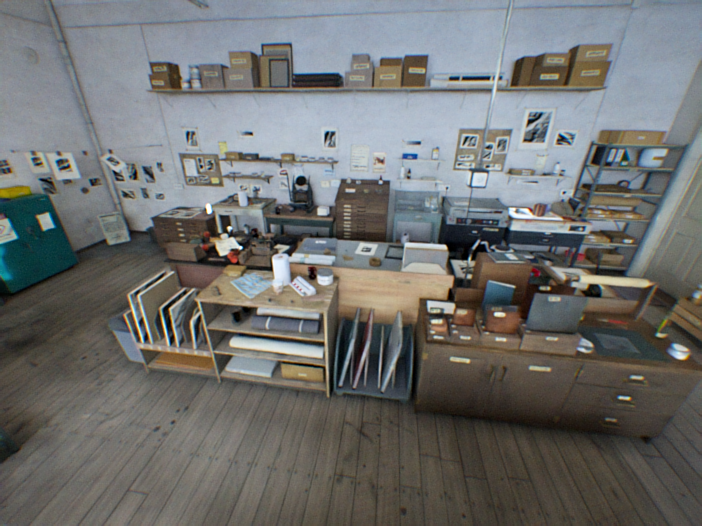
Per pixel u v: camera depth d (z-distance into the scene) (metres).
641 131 3.577
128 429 2.138
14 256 3.681
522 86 3.626
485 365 1.932
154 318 2.418
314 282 2.353
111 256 4.836
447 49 3.813
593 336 1.980
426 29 3.755
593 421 2.010
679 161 3.631
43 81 4.272
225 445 2.039
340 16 3.828
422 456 1.982
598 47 3.354
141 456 1.966
